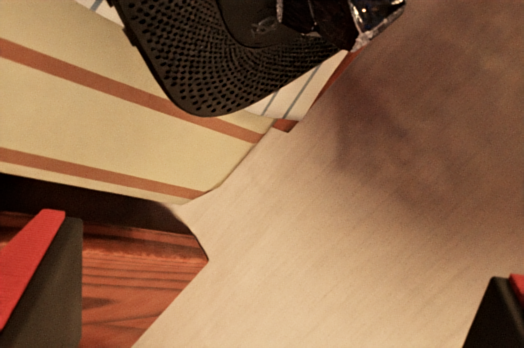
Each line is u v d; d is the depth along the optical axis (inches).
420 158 15.32
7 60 9.94
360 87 16.65
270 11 9.43
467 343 2.95
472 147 14.61
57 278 2.45
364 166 16.20
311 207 16.97
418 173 15.29
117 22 10.37
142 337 20.03
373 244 15.71
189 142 13.57
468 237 14.34
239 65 9.98
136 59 11.19
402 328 14.93
